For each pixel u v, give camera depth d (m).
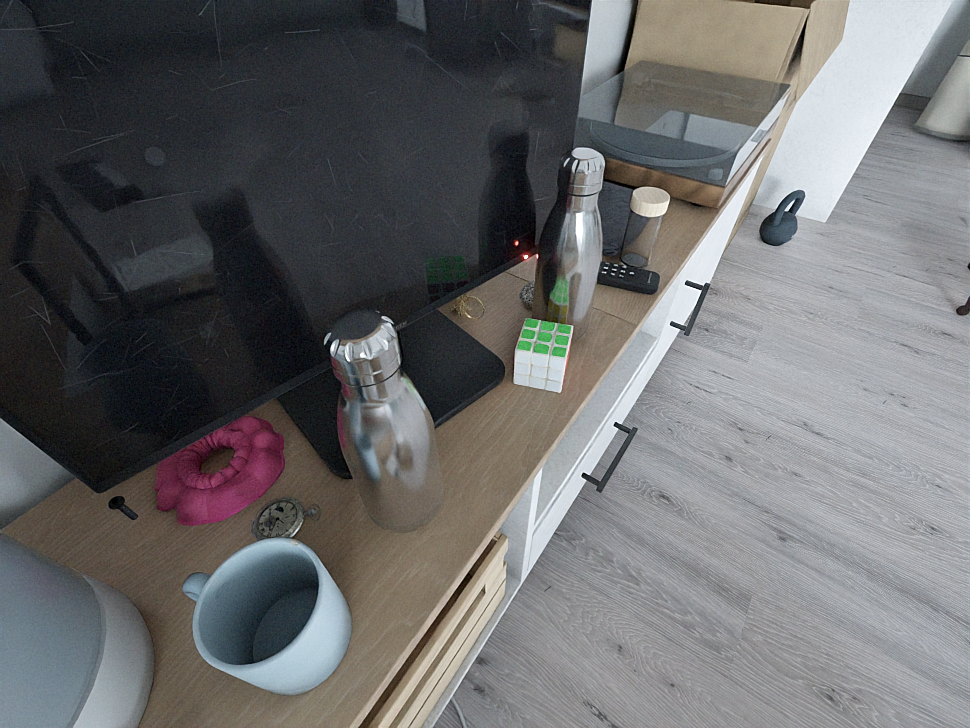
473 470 0.474
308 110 0.312
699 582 0.894
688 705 0.764
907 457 1.077
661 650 0.818
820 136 1.631
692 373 1.261
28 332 0.276
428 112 0.373
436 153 0.400
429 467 0.373
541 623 0.849
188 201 0.294
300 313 0.396
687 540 0.950
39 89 0.226
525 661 0.808
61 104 0.234
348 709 0.341
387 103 0.347
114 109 0.248
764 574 0.903
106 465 0.353
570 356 0.583
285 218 0.342
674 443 1.109
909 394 1.204
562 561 0.924
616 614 0.858
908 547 0.936
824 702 0.765
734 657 0.810
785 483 1.035
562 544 0.947
